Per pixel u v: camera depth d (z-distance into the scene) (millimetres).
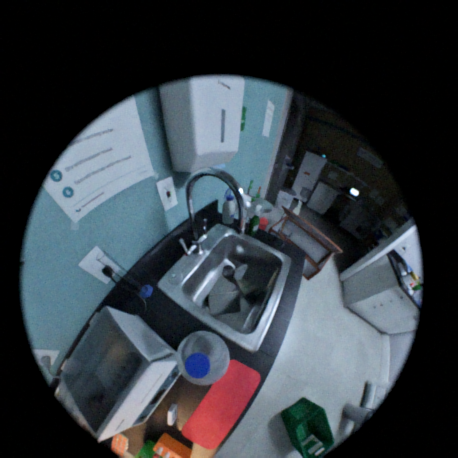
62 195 101
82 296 237
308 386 852
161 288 436
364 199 1686
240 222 270
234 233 602
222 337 363
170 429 201
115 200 219
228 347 347
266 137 625
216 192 600
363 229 2272
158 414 223
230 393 273
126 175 201
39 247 96
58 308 168
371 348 939
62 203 109
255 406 796
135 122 122
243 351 341
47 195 74
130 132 133
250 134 471
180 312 398
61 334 181
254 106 310
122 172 188
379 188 1269
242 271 655
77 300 223
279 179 2056
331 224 2484
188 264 496
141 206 300
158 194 326
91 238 209
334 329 1153
